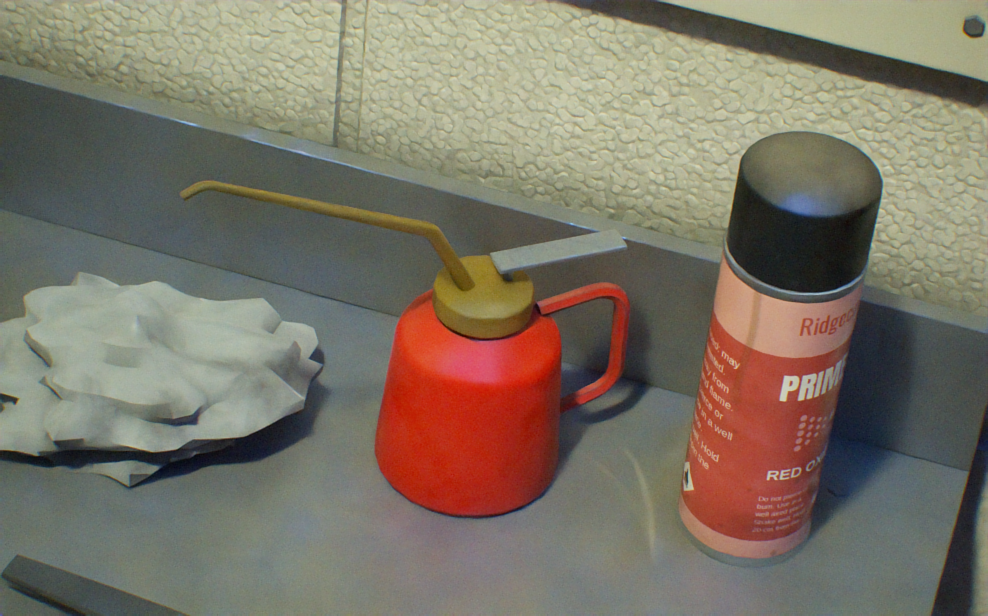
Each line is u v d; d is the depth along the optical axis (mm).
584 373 1436
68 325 1357
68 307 1364
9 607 1273
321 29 1395
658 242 1379
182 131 1425
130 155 1445
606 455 1389
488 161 1413
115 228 1479
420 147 1421
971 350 1357
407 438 1330
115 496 1335
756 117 1347
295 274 1460
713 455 1305
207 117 1426
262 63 1419
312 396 1403
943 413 1386
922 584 1338
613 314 1359
